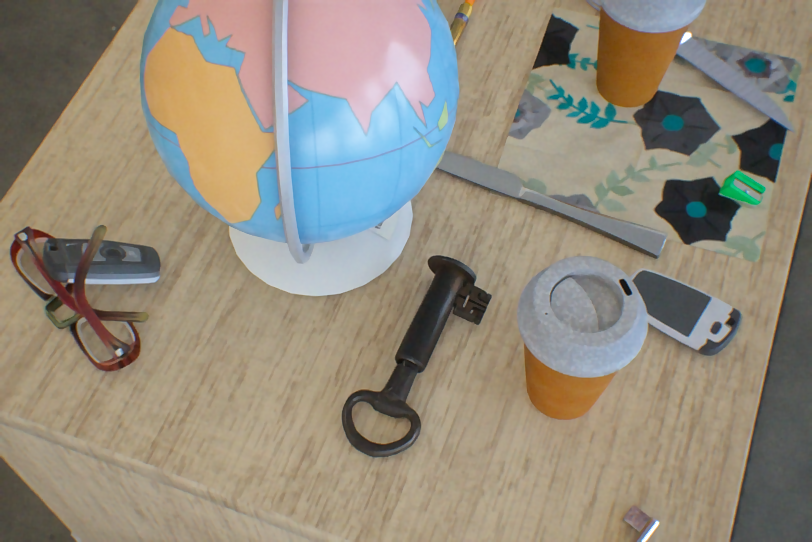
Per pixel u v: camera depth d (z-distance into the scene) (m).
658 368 0.729
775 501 1.651
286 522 0.688
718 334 0.726
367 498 0.686
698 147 0.823
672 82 0.857
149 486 0.800
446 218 0.796
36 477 0.923
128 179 0.820
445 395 0.722
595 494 0.685
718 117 0.837
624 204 0.798
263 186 0.598
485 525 0.676
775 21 0.888
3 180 1.992
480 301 0.739
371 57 0.580
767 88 0.851
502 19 0.898
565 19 0.895
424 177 0.648
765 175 0.808
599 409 0.715
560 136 0.832
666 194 0.802
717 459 0.696
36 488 0.964
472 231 0.790
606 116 0.841
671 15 0.743
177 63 0.592
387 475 0.694
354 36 0.576
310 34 0.570
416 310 0.756
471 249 0.781
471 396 0.721
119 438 0.712
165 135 0.615
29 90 2.102
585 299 0.623
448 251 0.781
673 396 0.719
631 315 0.611
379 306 0.758
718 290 0.760
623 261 0.773
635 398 0.718
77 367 0.739
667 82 0.857
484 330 0.747
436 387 0.725
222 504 0.712
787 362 1.769
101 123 0.849
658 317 0.734
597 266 0.629
